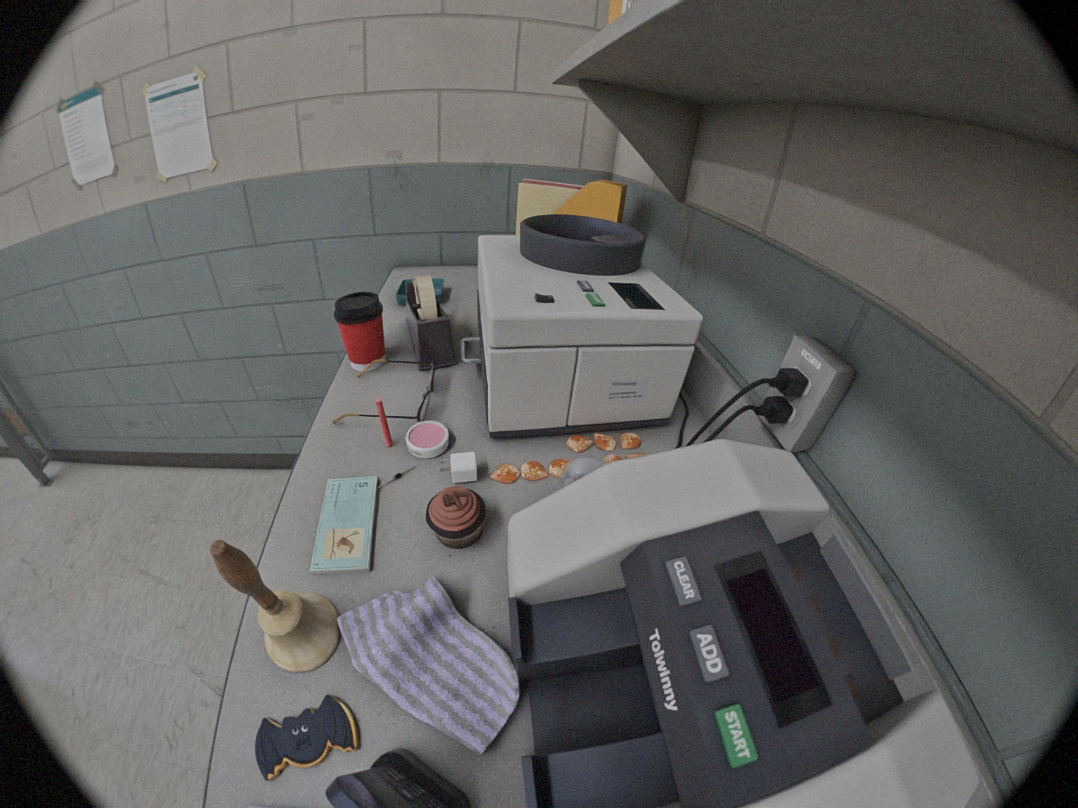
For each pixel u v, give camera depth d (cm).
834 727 12.0
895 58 13.3
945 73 11.6
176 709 64.5
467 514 36.9
